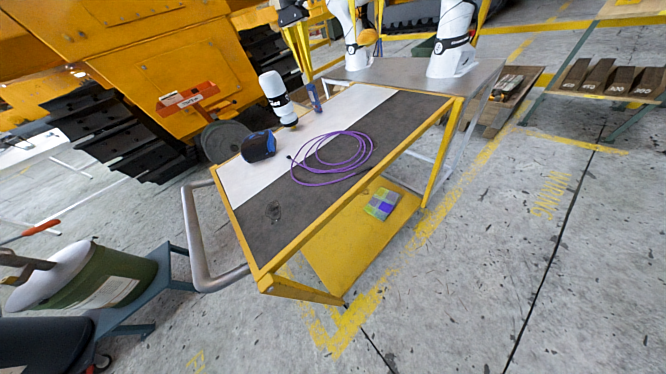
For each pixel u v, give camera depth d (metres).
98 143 1.508
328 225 1.097
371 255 0.917
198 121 1.811
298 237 0.347
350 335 0.868
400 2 4.884
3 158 1.931
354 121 0.595
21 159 1.684
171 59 1.472
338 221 1.099
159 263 1.119
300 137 0.606
